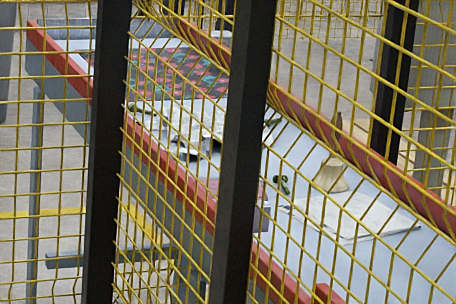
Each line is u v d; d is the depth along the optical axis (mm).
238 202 1949
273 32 1890
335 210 2458
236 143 1921
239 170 1930
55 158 5293
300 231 2355
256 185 1951
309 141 2855
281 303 1915
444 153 3215
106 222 2637
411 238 2369
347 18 1666
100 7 2487
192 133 2740
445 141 3203
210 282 2047
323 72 1747
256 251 1984
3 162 5193
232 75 1922
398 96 2807
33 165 3448
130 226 4683
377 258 2267
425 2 2988
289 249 2271
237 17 1893
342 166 2575
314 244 2302
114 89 2541
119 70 2531
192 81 3219
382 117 2810
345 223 2399
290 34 7695
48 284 4161
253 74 1883
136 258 3665
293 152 2774
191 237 2246
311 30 1774
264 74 1890
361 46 1643
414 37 3010
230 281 1993
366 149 1636
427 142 2938
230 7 5593
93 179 2592
